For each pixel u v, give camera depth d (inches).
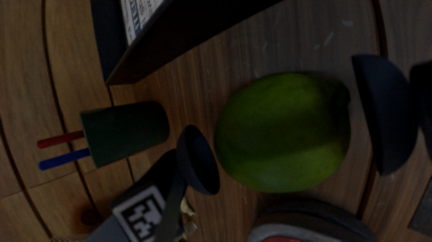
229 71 4.23
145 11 6.37
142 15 6.67
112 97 10.21
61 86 7.79
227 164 2.34
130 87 11.04
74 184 8.44
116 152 5.92
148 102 7.69
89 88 8.96
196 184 2.15
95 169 9.46
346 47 2.23
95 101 9.28
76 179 8.53
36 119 6.92
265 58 3.38
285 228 2.83
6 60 5.44
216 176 3.19
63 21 7.42
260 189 2.18
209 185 2.85
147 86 8.73
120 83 8.96
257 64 3.57
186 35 3.90
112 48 8.85
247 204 5.00
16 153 6.14
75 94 8.39
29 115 6.64
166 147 8.84
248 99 2.03
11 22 5.21
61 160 4.85
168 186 2.32
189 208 8.19
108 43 8.65
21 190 6.21
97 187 9.49
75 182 8.49
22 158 6.37
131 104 7.08
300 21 2.65
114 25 8.83
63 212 7.87
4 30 5.03
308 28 2.59
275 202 4.02
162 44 4.24
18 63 5.98
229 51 4.05
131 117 6.38
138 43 3.85
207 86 5.04
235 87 4.22
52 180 7.53
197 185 2.15
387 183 2.09
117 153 5.98
